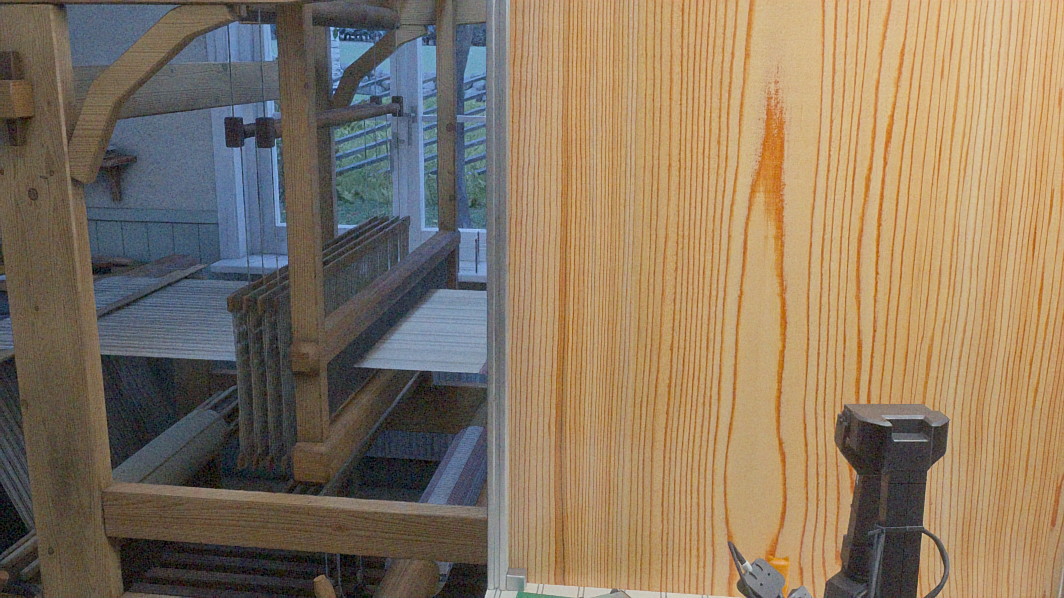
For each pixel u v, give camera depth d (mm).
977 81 1362
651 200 1451
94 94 1650
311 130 1708
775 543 1553
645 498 1560
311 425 1826
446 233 2842
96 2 1609
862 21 1361
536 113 1441
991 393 1459
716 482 1541
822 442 1506
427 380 3034
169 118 3428
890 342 1459
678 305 1483
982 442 1478
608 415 1536
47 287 1739
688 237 1457
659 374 1511
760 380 1495
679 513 1560
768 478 1529
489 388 1516
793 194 1426
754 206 1436
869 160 1403
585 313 1502
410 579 2028
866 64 1373
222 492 1819
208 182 3462
